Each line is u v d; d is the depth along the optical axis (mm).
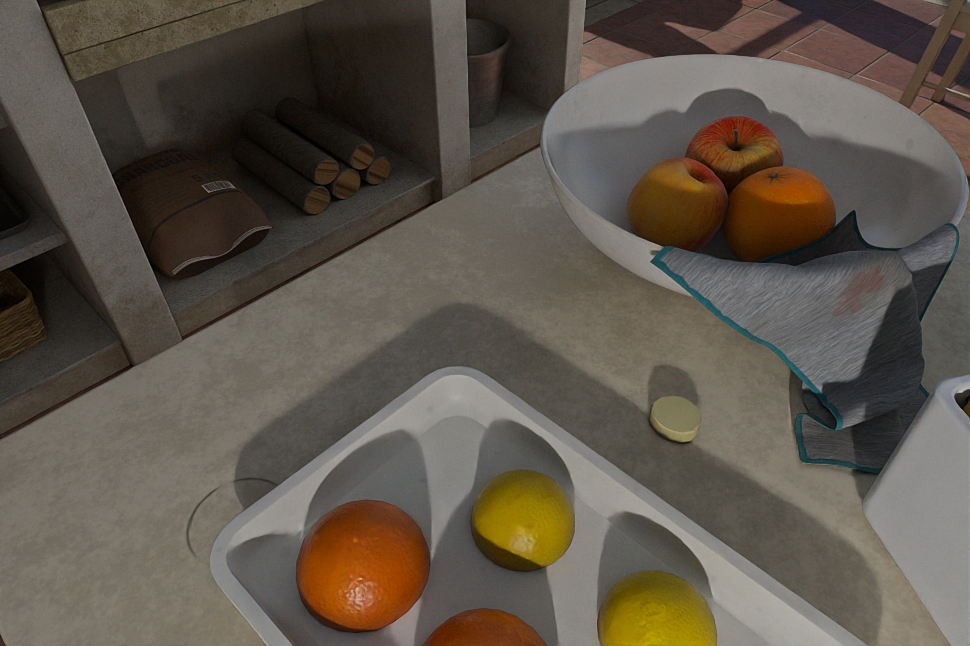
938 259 439
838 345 448
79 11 1250
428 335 516
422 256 579
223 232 1818
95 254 1500
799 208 490
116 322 1614
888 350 443
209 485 428
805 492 422
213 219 1800
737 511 413
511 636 329
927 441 345
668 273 423
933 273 446
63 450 446
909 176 538
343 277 561
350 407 469
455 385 459
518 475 396
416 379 486
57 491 426
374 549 357
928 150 527
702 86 628
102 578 387
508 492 385
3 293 1755
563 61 2278
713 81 626
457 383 459
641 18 3231
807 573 386
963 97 2263
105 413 467
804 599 376
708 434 452
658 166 527
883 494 383
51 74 1277
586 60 2929
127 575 388
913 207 520
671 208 509
